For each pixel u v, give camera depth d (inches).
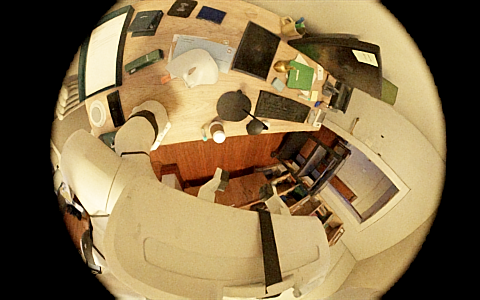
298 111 24.90
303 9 6.22
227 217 2.65
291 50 15.24
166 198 2.14
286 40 13.55
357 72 8.08
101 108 5.89
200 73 12.71
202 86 14.14
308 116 29.19
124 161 4.39
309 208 70.37
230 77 15.11
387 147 25.87
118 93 7.18
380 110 26.50
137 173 4.95
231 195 56.22
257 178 69.08
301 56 16.40
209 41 9.99
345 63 7.96
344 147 122.98
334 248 42.25
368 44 2.41
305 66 17.58
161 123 11.95
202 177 65.23
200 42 9.58
